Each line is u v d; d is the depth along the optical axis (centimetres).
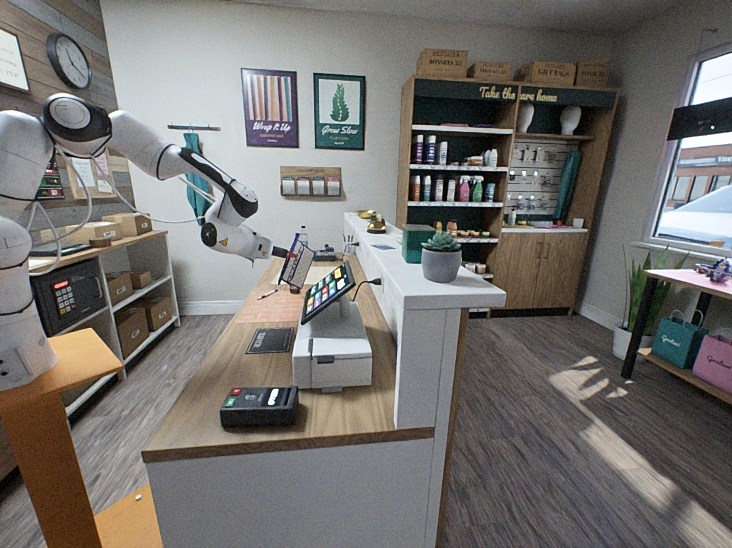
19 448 76.4
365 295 144.0
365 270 178.5
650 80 250.0
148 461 59.2
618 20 253.5
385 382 80.4
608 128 268.7
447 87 243.1
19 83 165.6
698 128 209.7
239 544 67.6
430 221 303.1
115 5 230.8
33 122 71.2
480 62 245.6
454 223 278.8
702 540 114.6
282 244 293.4
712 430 167.8
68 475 85.0
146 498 124.2
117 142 80.6
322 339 82.4
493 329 282.6
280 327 110.0
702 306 204.3
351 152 279.4
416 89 240.6
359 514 69.7
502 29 268.3
